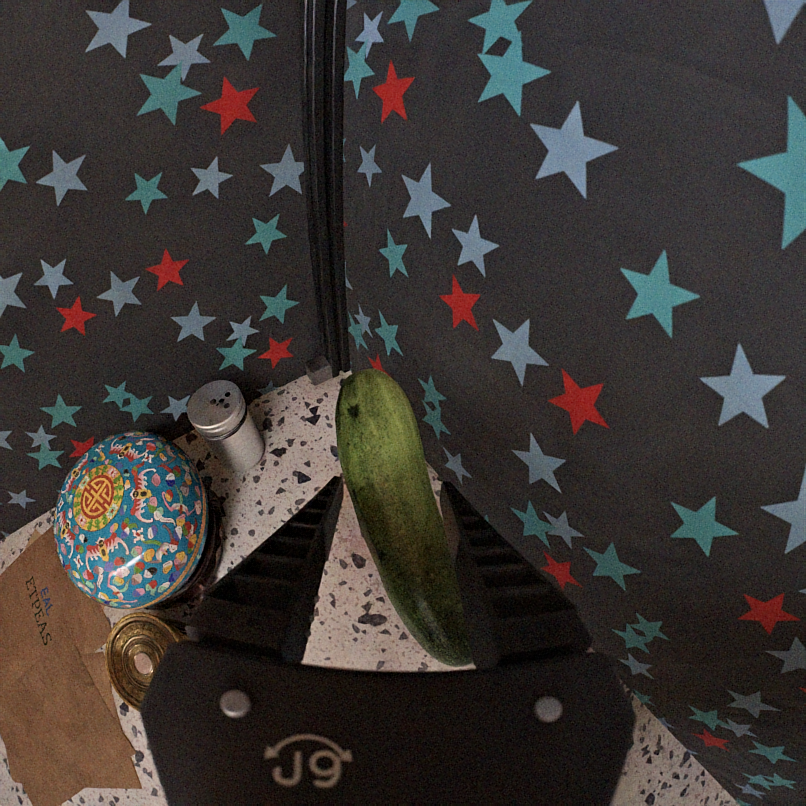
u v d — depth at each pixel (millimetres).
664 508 148
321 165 249
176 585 216
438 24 111
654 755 159
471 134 147
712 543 122
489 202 165
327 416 432
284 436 407
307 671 50
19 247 129
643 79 67
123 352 264
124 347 262
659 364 126
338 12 141
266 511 342
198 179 211
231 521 329
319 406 441
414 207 218
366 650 260
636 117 79
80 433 271
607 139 95
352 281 354
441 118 155
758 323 78
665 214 93
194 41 120
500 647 66
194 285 279
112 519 195
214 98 167
